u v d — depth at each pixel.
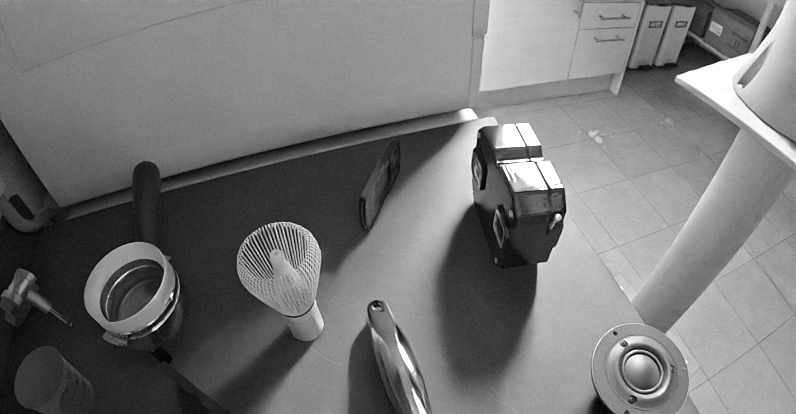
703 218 0.728
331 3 0.378
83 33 0.305
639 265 1.439
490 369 0.310
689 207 1.632
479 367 0.311
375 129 0.527
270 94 0.426
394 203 0.431
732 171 0.634
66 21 0.290
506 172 0.321
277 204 0.433
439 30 0.435
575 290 0.355
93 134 0.378
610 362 0.268
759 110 0.504
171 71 0.368
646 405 0.244
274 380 0.304
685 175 1.774
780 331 1.192
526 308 0.345
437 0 0.408
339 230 0.407
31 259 0.376
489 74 1.888
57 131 0.357
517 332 0.330
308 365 0.314
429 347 0.324
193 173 0.479
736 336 1.204
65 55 0.311
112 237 0.403
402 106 0.493
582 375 0.301
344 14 0.390
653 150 1.897
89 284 0.260
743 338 1.195
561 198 0.308
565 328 0.331
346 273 0.373
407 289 0.361
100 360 0.306
